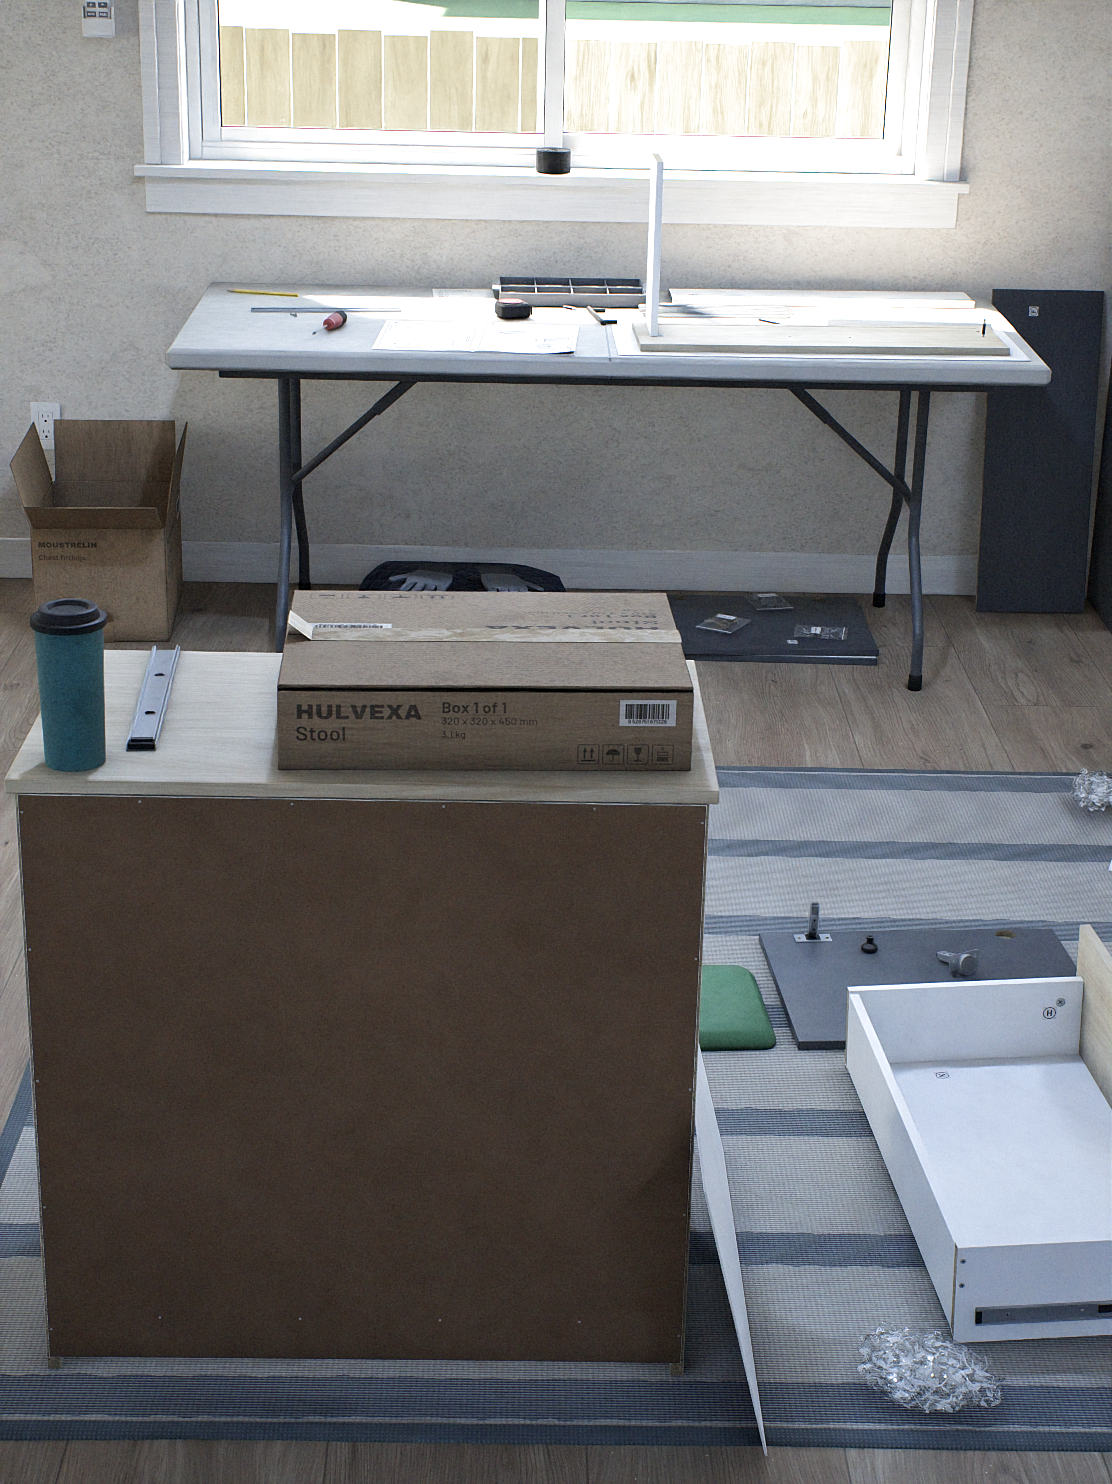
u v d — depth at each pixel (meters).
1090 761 5.092
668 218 5.795
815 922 4.207
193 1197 2.974
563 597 3.108
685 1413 3.005
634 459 6.016
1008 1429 2.992
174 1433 2.950
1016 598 6.002
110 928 2.846
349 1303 3.029
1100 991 3.704
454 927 2.851
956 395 5.969
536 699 2.806
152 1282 3.015
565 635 2.965
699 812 2.804
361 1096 2.928
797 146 5.875
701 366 5.136
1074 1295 3.143
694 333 5.292
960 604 6.066
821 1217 3.425
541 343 5.233
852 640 5.682
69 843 2.808
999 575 5.991
